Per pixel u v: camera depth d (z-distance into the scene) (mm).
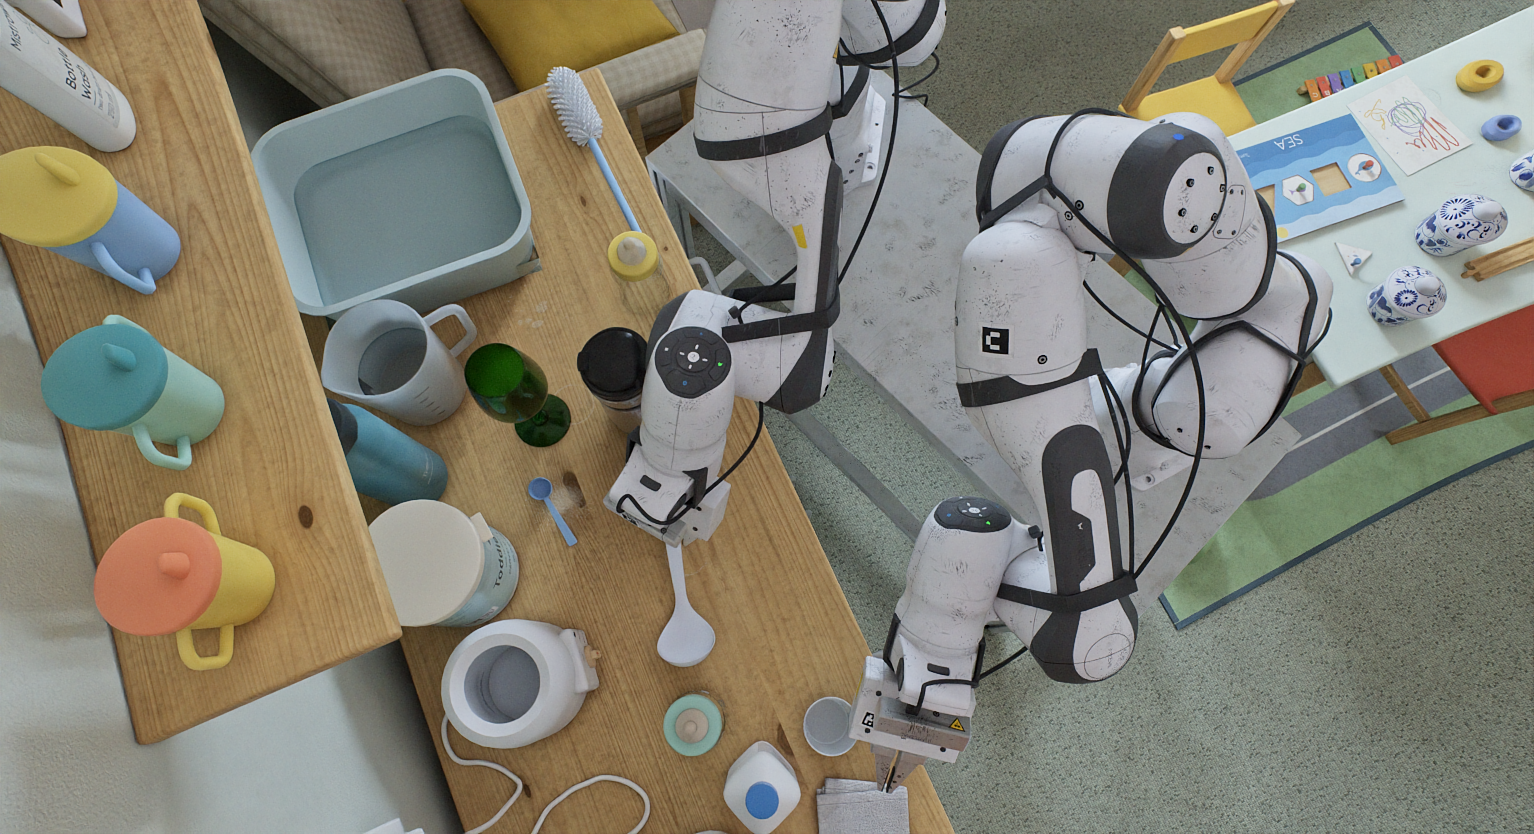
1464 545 1915
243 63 1447
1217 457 869
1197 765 1789
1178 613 1868
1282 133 1614
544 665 885
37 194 578
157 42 718
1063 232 695
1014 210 713
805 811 970
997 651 1849
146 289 623
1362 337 1506
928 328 1258
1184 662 1845
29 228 575
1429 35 2268
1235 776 1784
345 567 604
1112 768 1787
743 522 1056
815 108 686
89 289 659
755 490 1067
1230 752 1796
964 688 787
